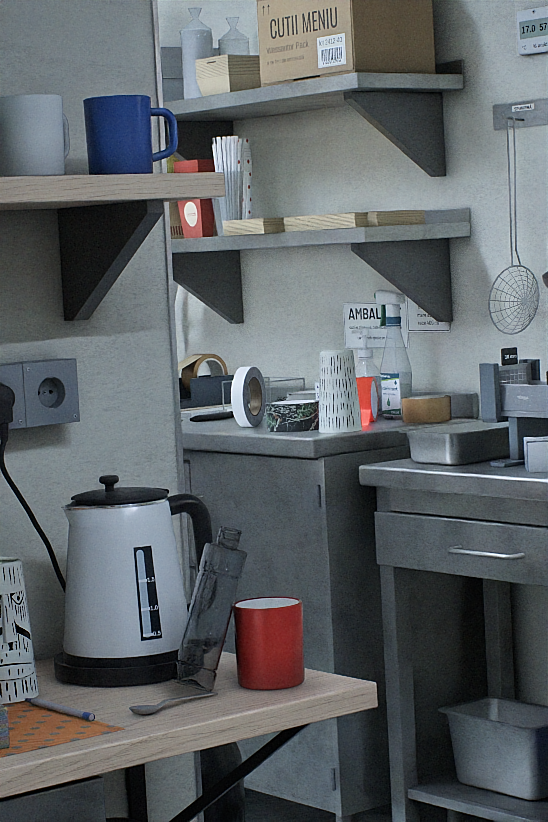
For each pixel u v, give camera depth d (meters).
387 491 3.913
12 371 2.490
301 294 4.583
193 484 4.249
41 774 2.052
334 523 3.929
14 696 2.315
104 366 2.625
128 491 2.429
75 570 2.412
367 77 3.951
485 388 3.808
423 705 4.090
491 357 4.125
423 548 3.832
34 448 2.562
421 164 4.149
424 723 4.094
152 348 2.672
